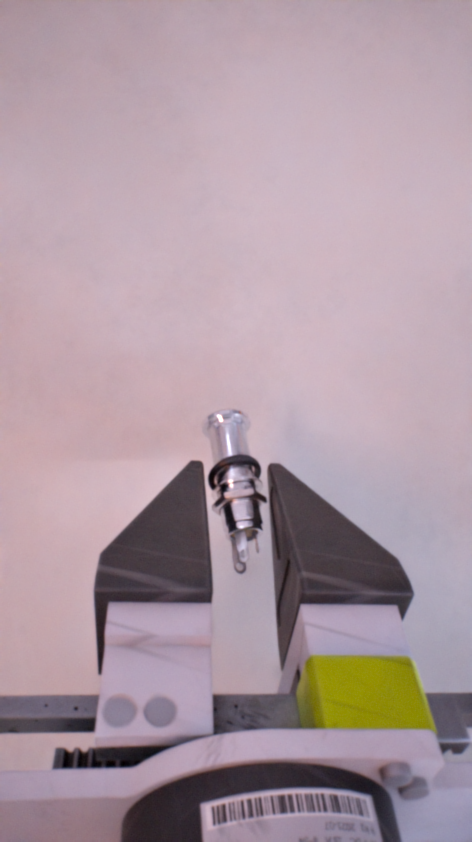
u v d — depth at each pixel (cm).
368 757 11.0
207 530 15.8
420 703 11.9
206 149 29.1
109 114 29.3
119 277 28.4
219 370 27.8
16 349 28.0
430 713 11.9
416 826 13.1
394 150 29.1
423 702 11.9
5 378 27.8
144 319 28.1
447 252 28.5
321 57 29.7
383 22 29.9
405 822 12.9
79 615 26.5
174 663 13.1
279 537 17.3
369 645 13.4
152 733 11.9
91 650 26.3
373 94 29.4
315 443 27.4
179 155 29.1
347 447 27.4
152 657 13.1
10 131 29.2
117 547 14.7
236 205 28.8
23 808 11.3
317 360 27.9
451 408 27.6
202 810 10.4
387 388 27.7
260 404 27.6
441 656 26.3
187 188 28.9
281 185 28.9
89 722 13.6
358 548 15.5
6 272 28.4
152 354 27.9
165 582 13.7
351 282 28.3
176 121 29.3
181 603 13.8
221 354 27.9
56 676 26.2
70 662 26.3
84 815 11.7
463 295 28.2
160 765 11.2
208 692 12.6
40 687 26.1
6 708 13.4
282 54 29.7
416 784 11.4
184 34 29.8
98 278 28.4
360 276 28.3
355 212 28.7
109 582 13.5
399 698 11.9
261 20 29.9
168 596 13.6
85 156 29.1
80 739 25.9
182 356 27.9
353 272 28.4
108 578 13.6
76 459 27.3
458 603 26.5
